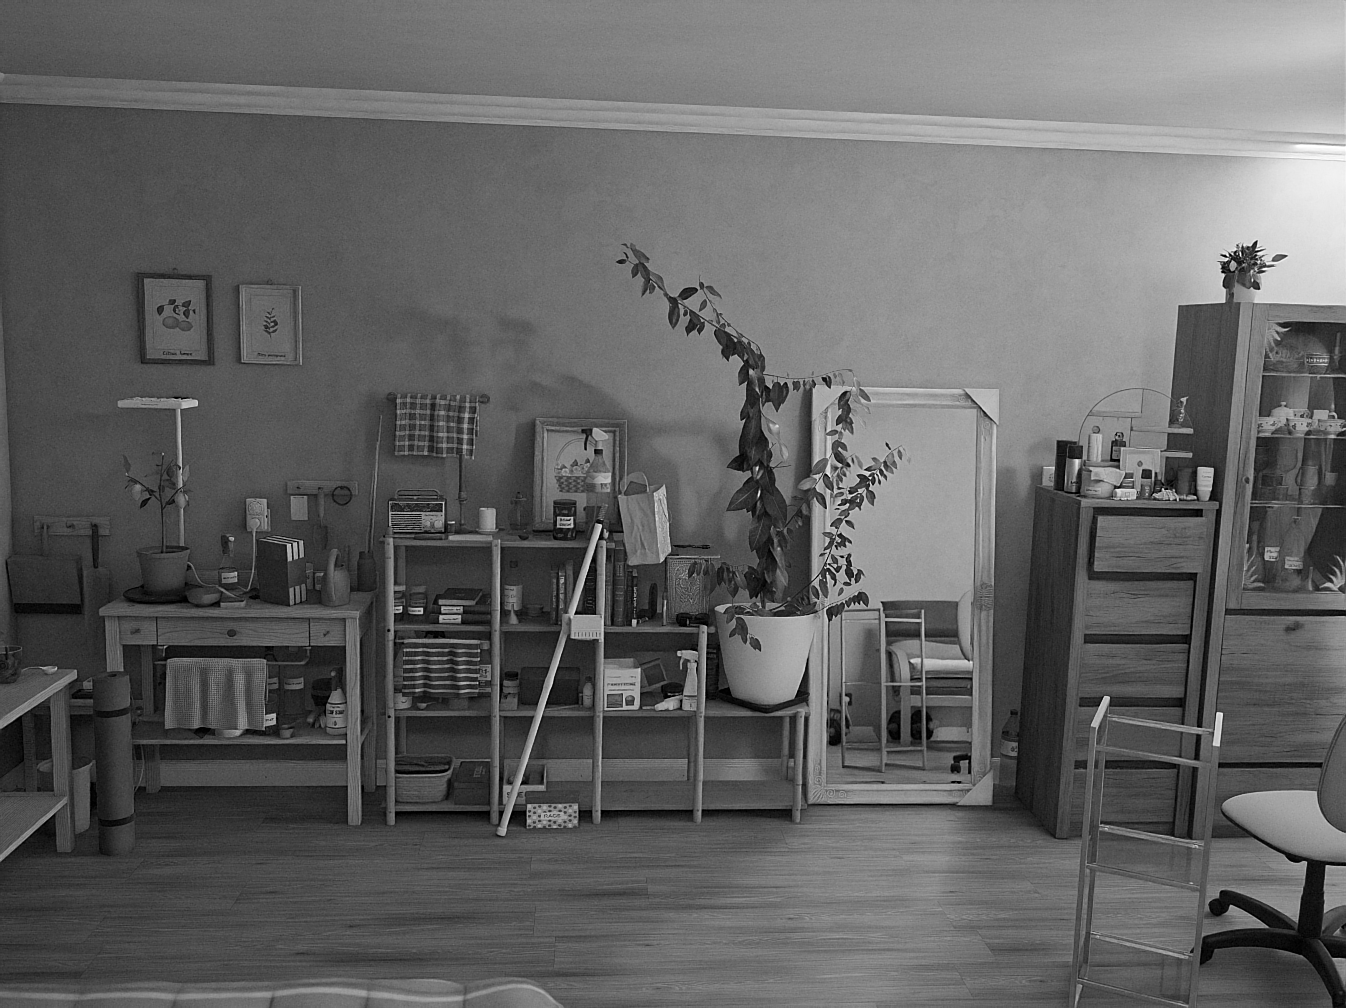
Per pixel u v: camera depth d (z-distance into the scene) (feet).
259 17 10.836
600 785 14.285
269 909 11.991
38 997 6.868
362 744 15.319
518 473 15.002
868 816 14.793
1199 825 14.326
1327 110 13.578
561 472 14.783
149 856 13.113
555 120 14.389
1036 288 15.223
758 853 13.631
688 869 13.167
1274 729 14.244
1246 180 15.255
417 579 15.082
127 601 13.812
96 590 14.571
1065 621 14.076
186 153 14.149
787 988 10.793
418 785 14.240
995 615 15.787
